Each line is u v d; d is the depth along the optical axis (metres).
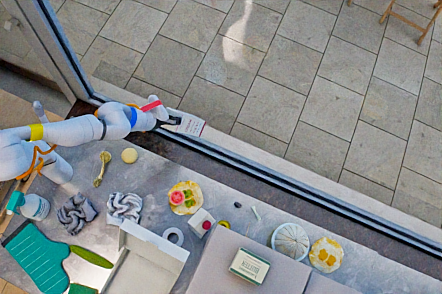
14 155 0.774
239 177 2.050
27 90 2.499
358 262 1.438
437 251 1.951
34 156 0.856
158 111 1.140
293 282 1.090
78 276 1.353
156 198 1.465
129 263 1.378
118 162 1.499
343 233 1.991
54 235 1.393
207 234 1.435
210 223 1.242
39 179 1.455
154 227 1.430
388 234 1.986
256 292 1.074
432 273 1.951
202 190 1.487
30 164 0.909
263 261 1.068
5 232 1.381
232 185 2.034
